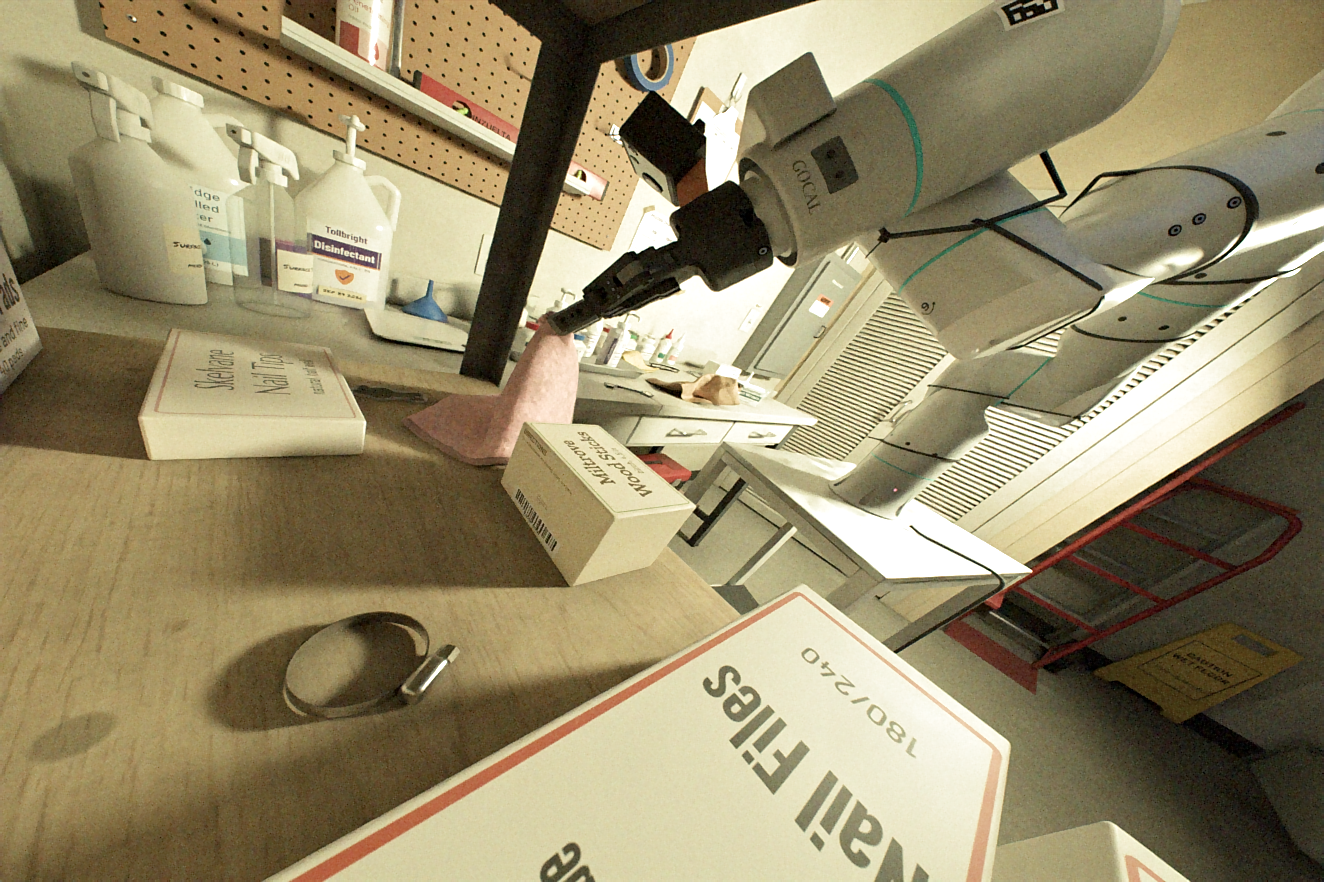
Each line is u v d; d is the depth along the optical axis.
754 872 0.075
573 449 0.239
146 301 0.477
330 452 0.249
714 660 0.119
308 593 0.163
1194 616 1.690
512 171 0.368
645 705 0.099
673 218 0.260
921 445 0.684
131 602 0.139
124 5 0.505
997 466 1.537
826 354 1.990
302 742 0.119
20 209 0.538
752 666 0.122
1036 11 0.184
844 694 0.123
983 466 1.567
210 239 0.588
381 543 0.199
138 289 0.468
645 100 0.226
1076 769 1.272
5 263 0.223
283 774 0.112
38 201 0.582
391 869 0.061
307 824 0.104
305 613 0.155
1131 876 0.099
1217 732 1.656
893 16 1.073
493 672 0.157
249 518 0.188
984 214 0.264
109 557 0.151
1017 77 0.193
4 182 0.507
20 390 0.217
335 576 0.174
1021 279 0.255
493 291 0.435
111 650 0.125
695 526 1.937
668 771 0.087
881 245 0.314
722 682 0.113
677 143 0.234
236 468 0.215
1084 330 0.517
